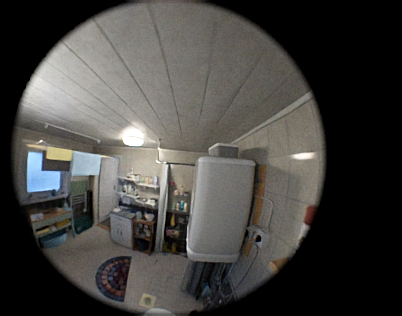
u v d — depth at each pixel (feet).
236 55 0.657
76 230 5.705
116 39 0.602
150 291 3.034
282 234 0.905
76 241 4.980
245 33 0.432
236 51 0.618
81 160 3.822
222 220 1.768
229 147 2.225
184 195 6.504
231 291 1.370
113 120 2.604
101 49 0.677
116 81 1.178
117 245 5.946
